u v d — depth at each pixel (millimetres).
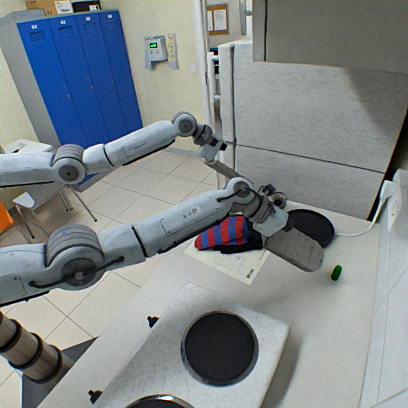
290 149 878
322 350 525
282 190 997
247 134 932
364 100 664
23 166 652
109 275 1854
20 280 359
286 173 943
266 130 883
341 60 269
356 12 232
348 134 744
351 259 716
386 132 679
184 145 3250
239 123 922
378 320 522
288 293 653
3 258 359
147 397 428
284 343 499
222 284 696
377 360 437
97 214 2468
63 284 398
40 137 2587
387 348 413
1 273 348
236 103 882
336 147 787
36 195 1822
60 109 2308
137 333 599
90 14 2238
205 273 731
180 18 2281
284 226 576
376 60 249
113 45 2594
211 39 3877
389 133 676
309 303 623
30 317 1590
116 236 452
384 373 382
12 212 2588
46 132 2448
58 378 881
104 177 3051
